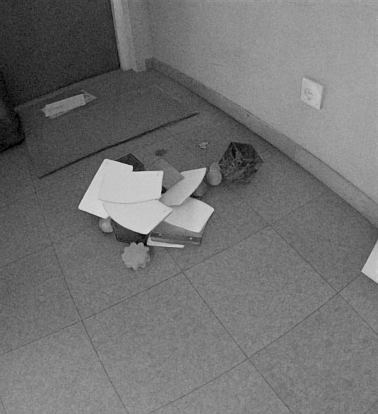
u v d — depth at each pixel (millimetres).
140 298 838
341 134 952
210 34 1327
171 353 722
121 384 667
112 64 1977
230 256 918
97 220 1052
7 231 1040
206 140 1336
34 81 1765
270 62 1094
